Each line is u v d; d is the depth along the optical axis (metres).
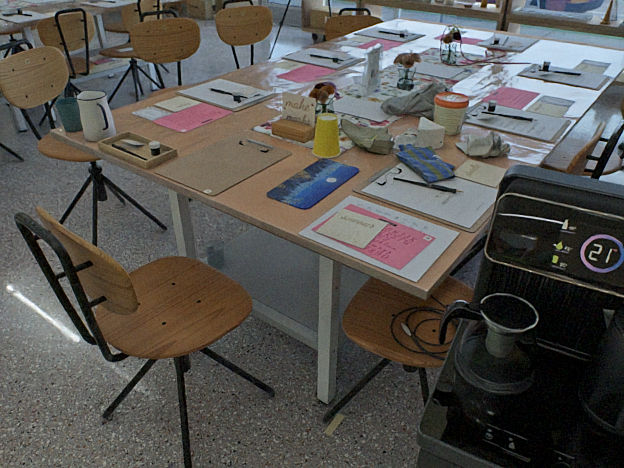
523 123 1.772
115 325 1.372
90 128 1.606
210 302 1.450
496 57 2.494
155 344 1.314
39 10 3.451
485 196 1.340
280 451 1.571
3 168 3.171
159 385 1.779
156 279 1.535
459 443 0.759
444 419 0.793
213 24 6.704
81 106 1.578
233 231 2.594
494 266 0.894
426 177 1.395
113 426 1.641
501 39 2.807
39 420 1.658
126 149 1.545
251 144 1.616
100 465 1.529
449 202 1.313
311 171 1.460
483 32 2.974
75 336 1.973
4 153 3.353
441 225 1.232
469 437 0.767
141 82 4.630
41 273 2.299
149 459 1.546
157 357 1.289
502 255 0.761
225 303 1.447
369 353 1.909
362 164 1.508
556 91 2.083
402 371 1.838
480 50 2.628
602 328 0.856
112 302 1.164
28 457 1.550
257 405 1.712
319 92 1.702
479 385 0.845
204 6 6.845
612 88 4.564
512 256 0.755
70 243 1.109
